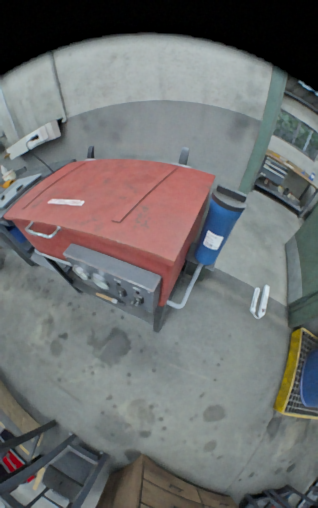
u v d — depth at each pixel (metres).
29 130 0.344
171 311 1.174
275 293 1.197
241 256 1.354
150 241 0.284
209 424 0.845
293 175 1.338
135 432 0.851
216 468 0.664
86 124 0.369
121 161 0.479
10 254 1.535
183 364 1.029
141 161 0.466
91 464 0.625
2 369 0.997
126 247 0.295
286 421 0.730
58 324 1.162
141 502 0.292
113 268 0.377
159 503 0.310
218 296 1.205
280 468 0.481
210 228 0.387
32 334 1.132
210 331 1.106
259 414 0.818
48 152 0.557
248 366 0.984
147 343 1.094
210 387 0.954
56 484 0.348
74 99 0.204
